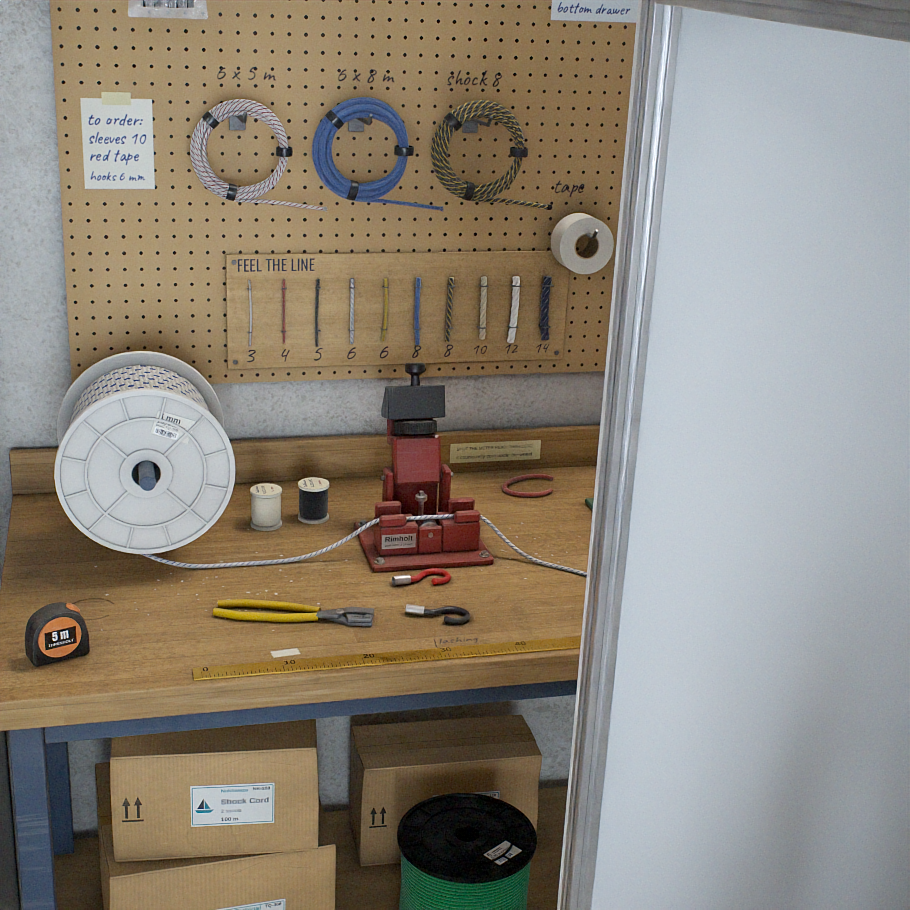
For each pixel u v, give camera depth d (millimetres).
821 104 934
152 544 1895
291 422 2256
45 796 1684
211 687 1651
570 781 1087
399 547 1983
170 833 1979
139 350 2131
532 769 2373
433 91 2096
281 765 1967
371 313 2194
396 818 2349
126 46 1966
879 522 1078
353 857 2395
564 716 2604
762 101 922
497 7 2073
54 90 1983
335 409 2266
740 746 1121
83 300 2082
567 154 2183
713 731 1108
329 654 1730
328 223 2130
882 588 1103
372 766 2313
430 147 2126
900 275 1001
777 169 943
